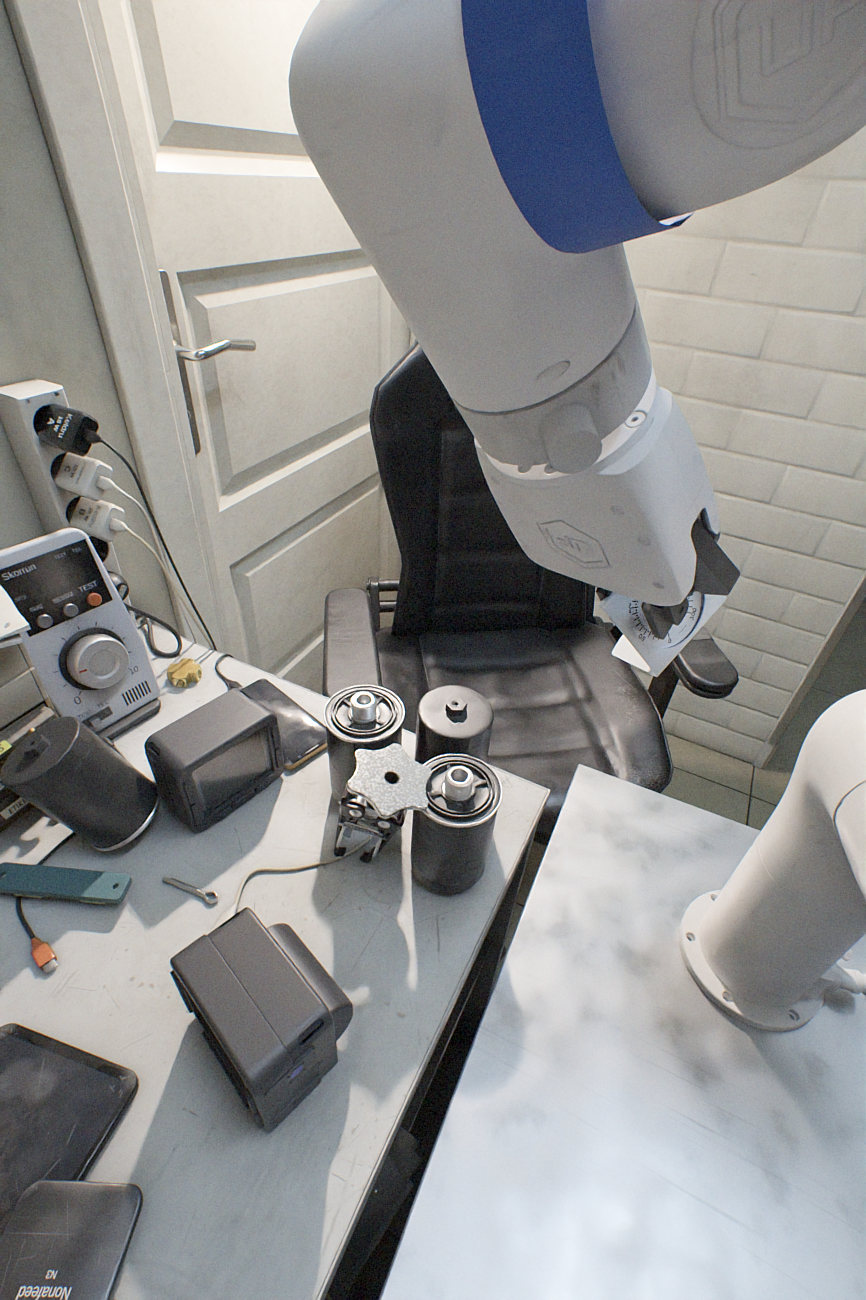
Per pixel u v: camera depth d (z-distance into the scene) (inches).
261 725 24.49
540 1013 20.80
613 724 43.93
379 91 5.59
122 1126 17.42
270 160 36.43
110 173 25.63
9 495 26.65
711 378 50.57
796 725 75.28
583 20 4.77
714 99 5.16
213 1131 17.43
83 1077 17.94
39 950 20.60
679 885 24.88
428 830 20.98
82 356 27.50
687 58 5.03
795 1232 17.12
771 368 48.39
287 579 51.54
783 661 61.23
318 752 28.27
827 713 16.97
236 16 31.67
